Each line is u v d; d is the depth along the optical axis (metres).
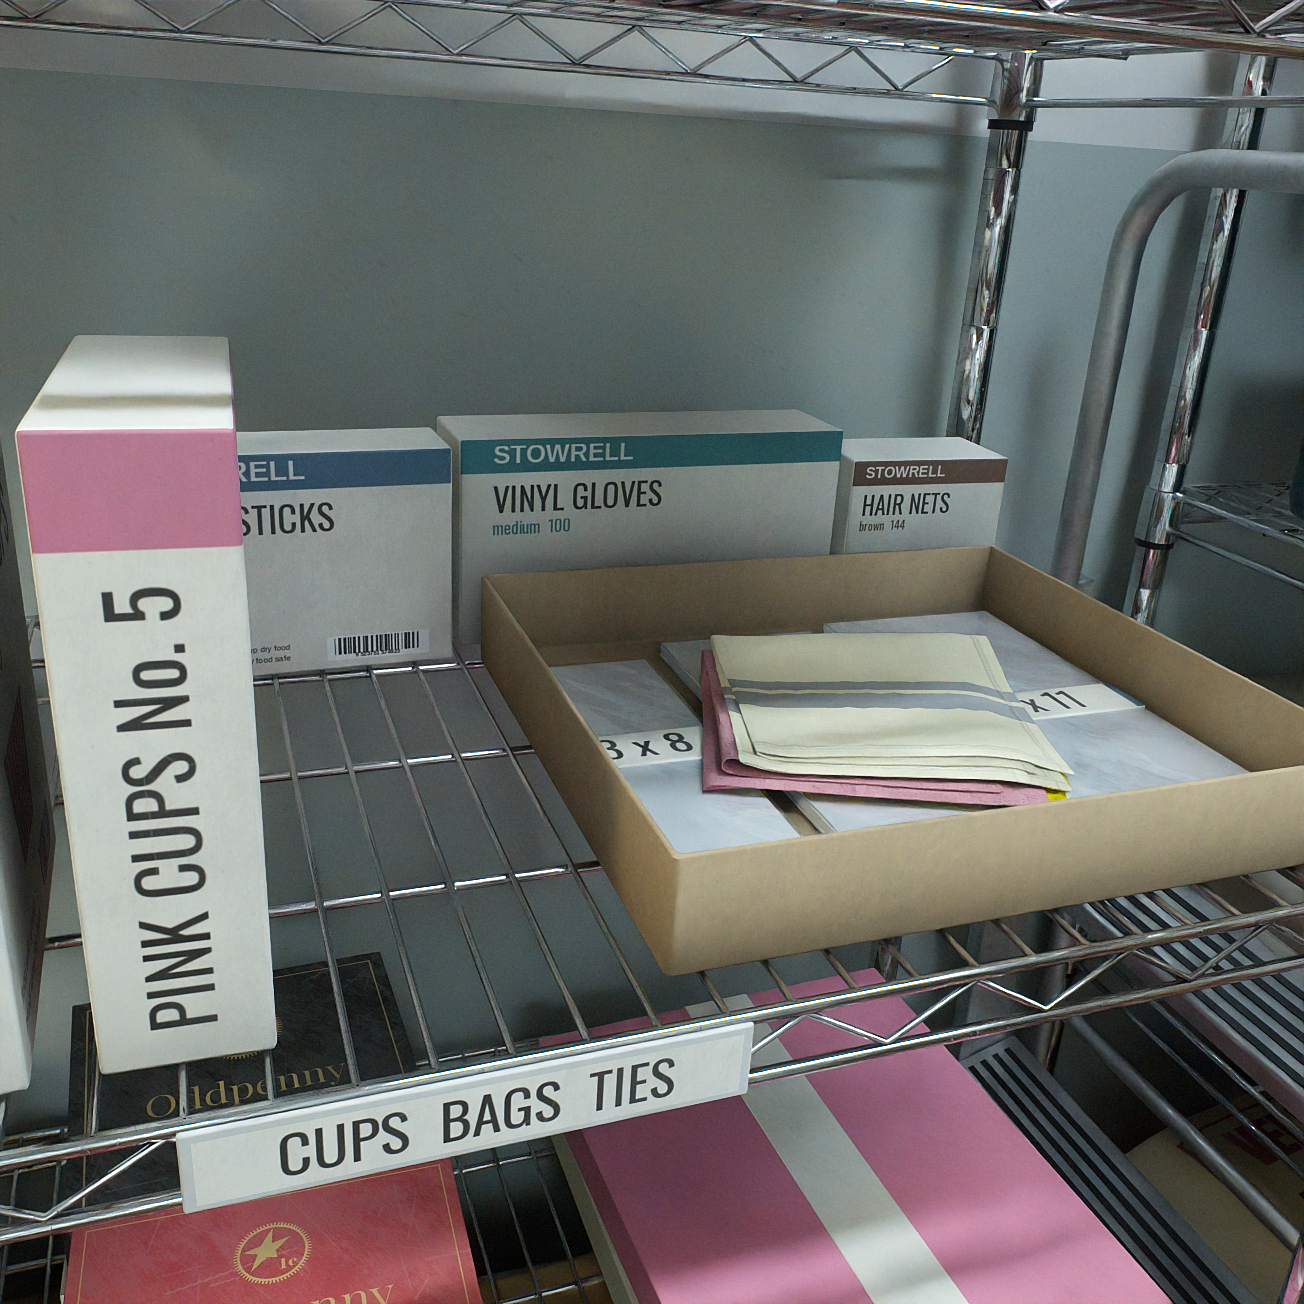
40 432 0.310
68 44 0.656
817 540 0.778
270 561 0.642
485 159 0.748
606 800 0.493
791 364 0.866
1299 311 1.000
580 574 0.701
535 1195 1.072
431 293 0.766
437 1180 0.585
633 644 0.726
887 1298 0.688
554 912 0.969
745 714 0.587
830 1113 0.817
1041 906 0.496
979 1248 0.724
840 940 0.465
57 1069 0.874
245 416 0.755
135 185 0.691
